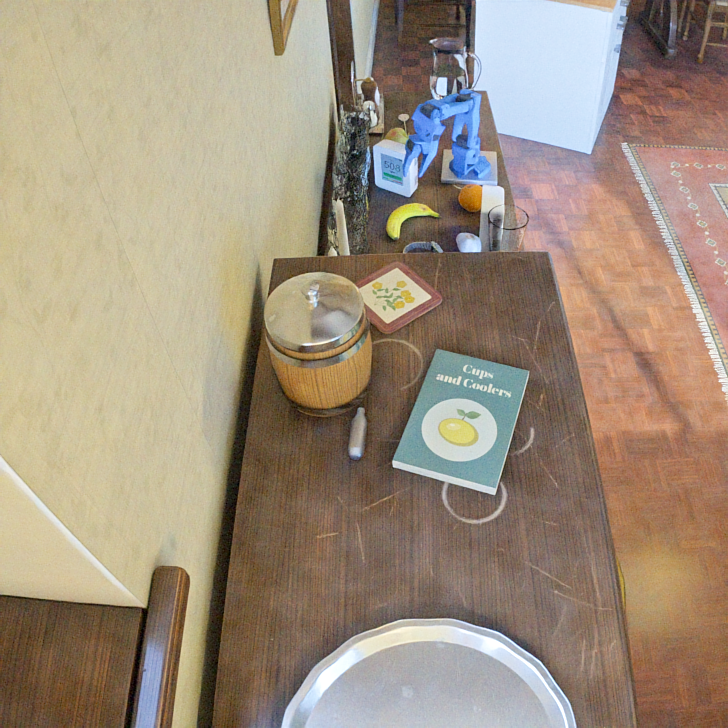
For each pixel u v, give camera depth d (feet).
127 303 1.603
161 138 1.821
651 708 5.216
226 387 2.534
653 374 7.507
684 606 5.776
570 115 9.967
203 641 2.080
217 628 2.249
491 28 9.404
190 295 2.112
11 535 1.298
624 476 6.710
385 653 1.960
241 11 2.732
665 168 10.035
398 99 6.651
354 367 2.356
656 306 8.174
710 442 6.876
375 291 2.915
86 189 1.363
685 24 13.926
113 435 1.503
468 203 5.273
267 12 3.309
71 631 1.578
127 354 1.600
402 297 2.883
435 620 1.979
